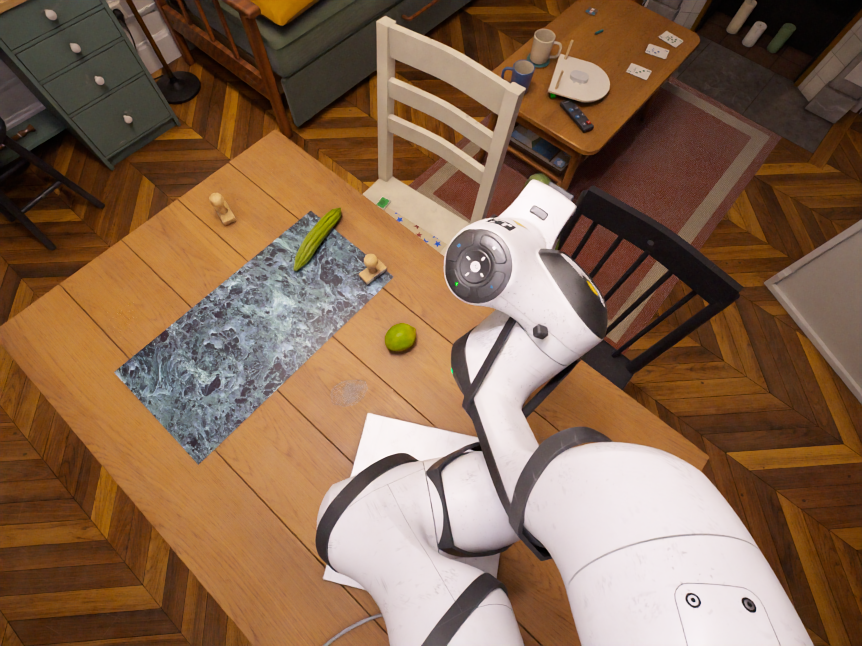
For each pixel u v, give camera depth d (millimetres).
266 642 730
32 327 935
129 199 1977
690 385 1708
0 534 1443
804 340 1795
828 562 1478
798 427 1655
